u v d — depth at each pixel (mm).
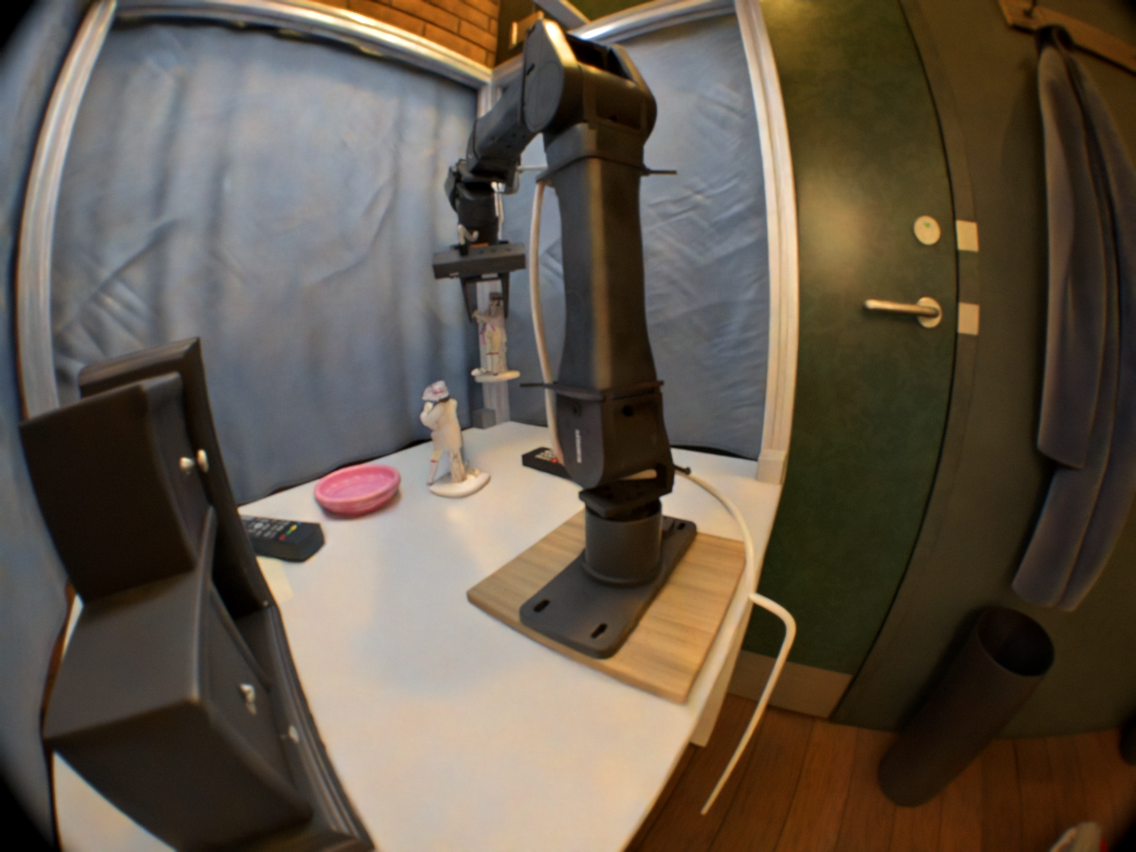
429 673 210
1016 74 188
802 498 658
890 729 566
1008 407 391
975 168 330
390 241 597
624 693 200
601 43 507
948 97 308
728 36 415
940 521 494
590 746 163
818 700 687
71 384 181
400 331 662
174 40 144
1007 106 236
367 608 265
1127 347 152
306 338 496
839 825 383
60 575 128
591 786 138
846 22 358
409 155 587
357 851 77
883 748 530
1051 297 265
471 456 630
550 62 203
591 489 295
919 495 520
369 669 204
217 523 188
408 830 101
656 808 544
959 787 309
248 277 402
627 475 284
